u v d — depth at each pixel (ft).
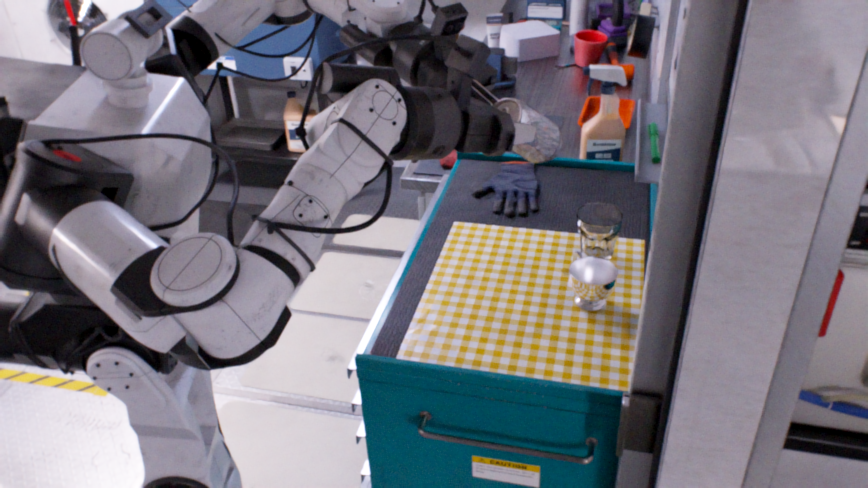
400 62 3.635
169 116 3.292
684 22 2.411
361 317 9.266
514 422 3.718
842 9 2.089
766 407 2.902
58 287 2.757
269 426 7.772
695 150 2.618
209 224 11.314
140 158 3.006
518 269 4.437
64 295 3.454
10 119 2.985
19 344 3.741
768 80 2.239
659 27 6.299
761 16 2.148
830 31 2.126
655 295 2.983
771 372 2.807
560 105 7.259
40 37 11.566
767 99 2.269
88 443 7.673
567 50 8.636
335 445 7.521
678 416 3.034
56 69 3.446
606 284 3.930
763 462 3.056
